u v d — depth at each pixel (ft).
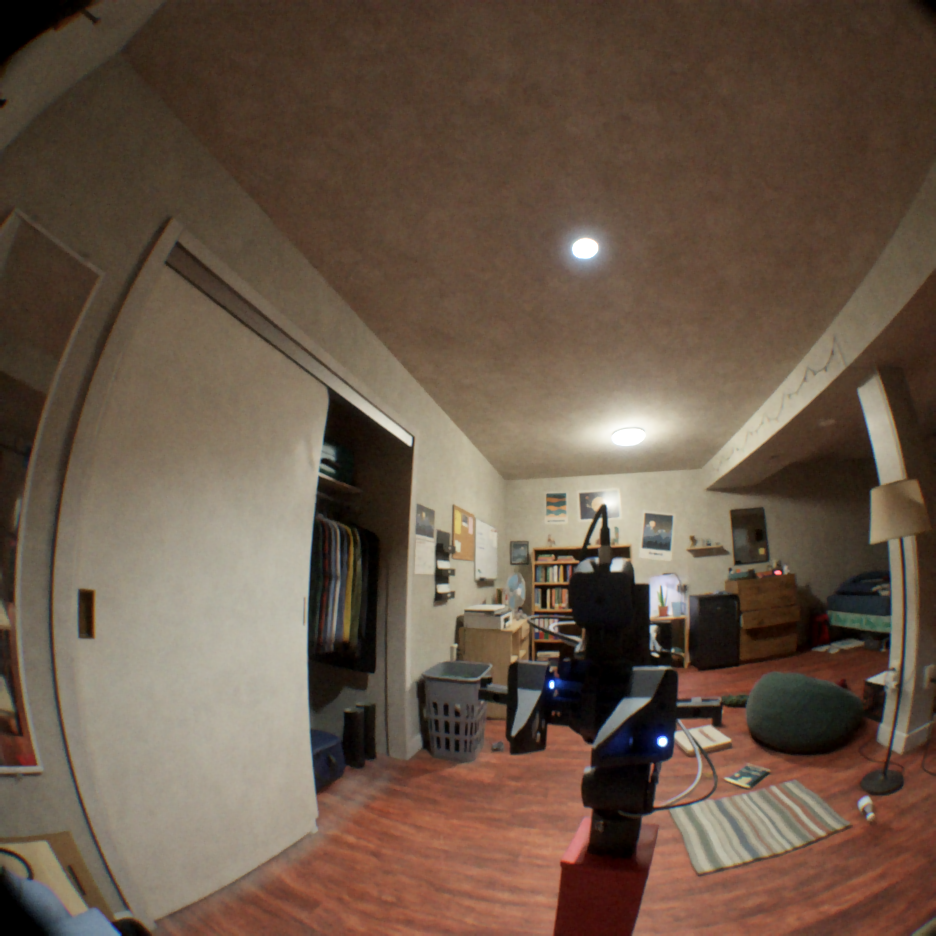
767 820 2.849
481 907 2.314
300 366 4.510
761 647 10.772
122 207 1.703
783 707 4.724
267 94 2.035
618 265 4.630
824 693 4.306
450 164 3.219
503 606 10.361
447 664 7.847
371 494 7.760
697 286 4.809
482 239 4.313
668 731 0.582
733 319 5.411
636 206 3.622
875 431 4.678
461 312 5.796
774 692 5.074
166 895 1.034
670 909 1.888
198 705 2.489
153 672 2.129
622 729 0.512
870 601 8.334
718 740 5.628
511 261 4.695
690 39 1.534
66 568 1.502
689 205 3.456
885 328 3.463
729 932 1.247
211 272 2.904
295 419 4.422
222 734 2.644
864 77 0.964
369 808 4.194
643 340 6.338
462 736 6.248
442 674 7.299
